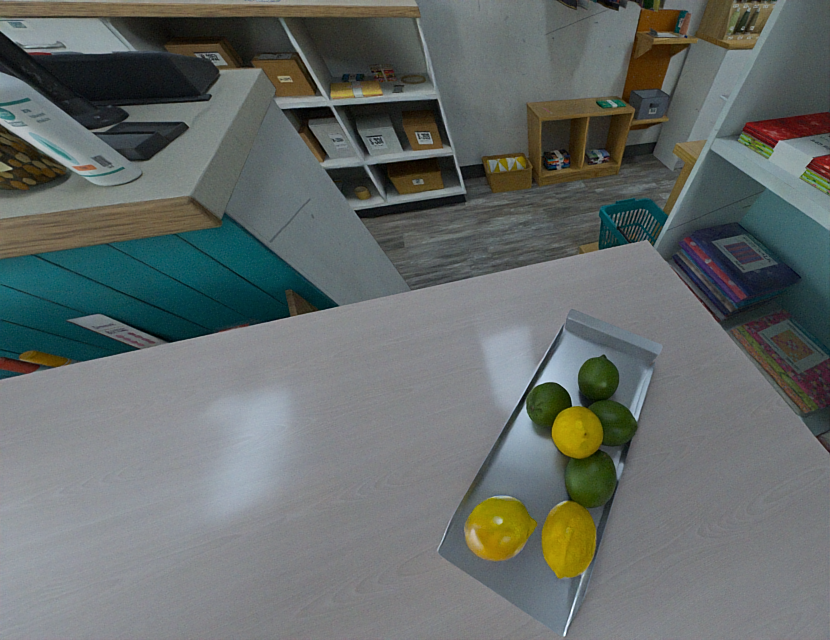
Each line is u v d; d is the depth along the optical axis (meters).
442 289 0.429
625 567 0.254
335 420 0.312
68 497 0.261
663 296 0.445
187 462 0.282
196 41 1.066
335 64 1.379
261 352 0.354
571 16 1.545
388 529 0.260
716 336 0.406
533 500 0.278
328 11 1.027
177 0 0.936
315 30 1.270
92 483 0.268
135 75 0.461
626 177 2.255
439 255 1.629
